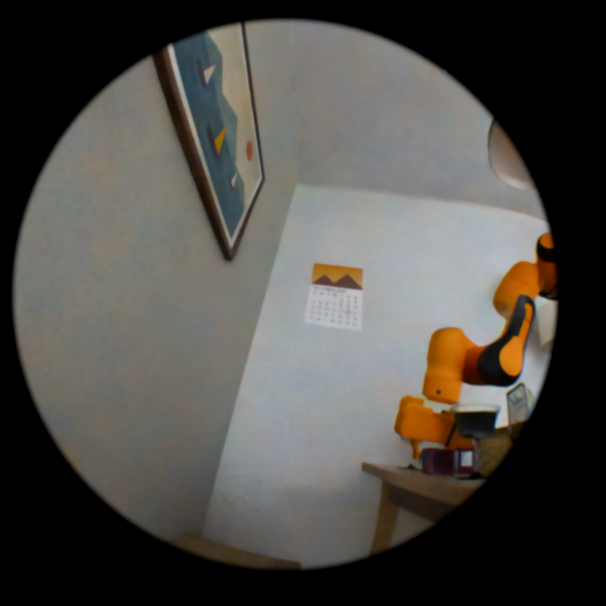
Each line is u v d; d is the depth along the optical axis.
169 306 0.510
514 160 0.643
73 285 0.286
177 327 0.550
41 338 0.244
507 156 0.645
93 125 0.264
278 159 1.260
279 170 1.316
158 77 0.348
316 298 1.341
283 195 1.509
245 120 0.712
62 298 0.271
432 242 1.519
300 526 0.804
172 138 0.432
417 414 0.507
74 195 0.266
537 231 1.542
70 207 0.264
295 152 1.687
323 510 0.830
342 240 1.572
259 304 1.273
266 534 0.793
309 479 0.895
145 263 0.421
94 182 0.291
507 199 1.584
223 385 0.895
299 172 1.837
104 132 0.286
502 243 1.487
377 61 1.124
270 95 0.960
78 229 0.281
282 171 1.391
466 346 0.549
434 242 1.519
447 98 1.179
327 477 0.894
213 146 0.555
